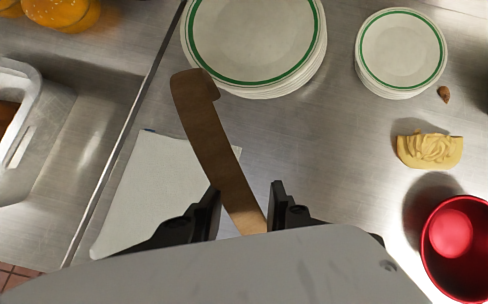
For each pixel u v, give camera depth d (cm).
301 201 36.1
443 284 30.8
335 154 37.7
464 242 35.9
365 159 37.8
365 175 37.3
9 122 31.7
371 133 38.7
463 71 41.6
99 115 37.0
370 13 42.8
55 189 34.7
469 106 40.4
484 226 35.2
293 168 37.0
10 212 33.8
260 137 37.6
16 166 31.7
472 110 40.3
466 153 38.9
